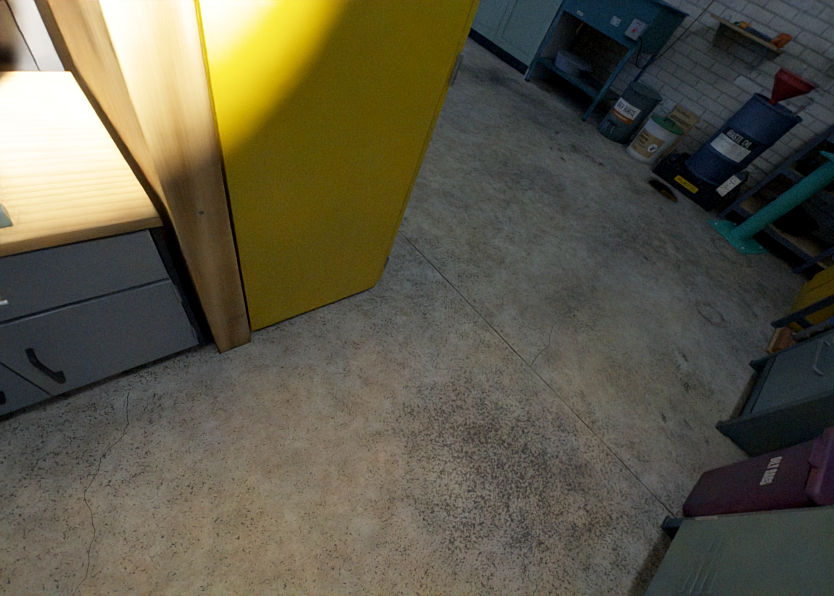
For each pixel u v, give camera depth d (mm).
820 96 2536
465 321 1333
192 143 498
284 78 524
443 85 716
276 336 1067
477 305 1402
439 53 648
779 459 1008
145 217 568
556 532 971
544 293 1571
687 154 3137
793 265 2682
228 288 788
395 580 798
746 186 3042
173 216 570
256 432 894
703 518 949
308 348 1075
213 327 868
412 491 923
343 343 1122
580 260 1817
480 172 2049
